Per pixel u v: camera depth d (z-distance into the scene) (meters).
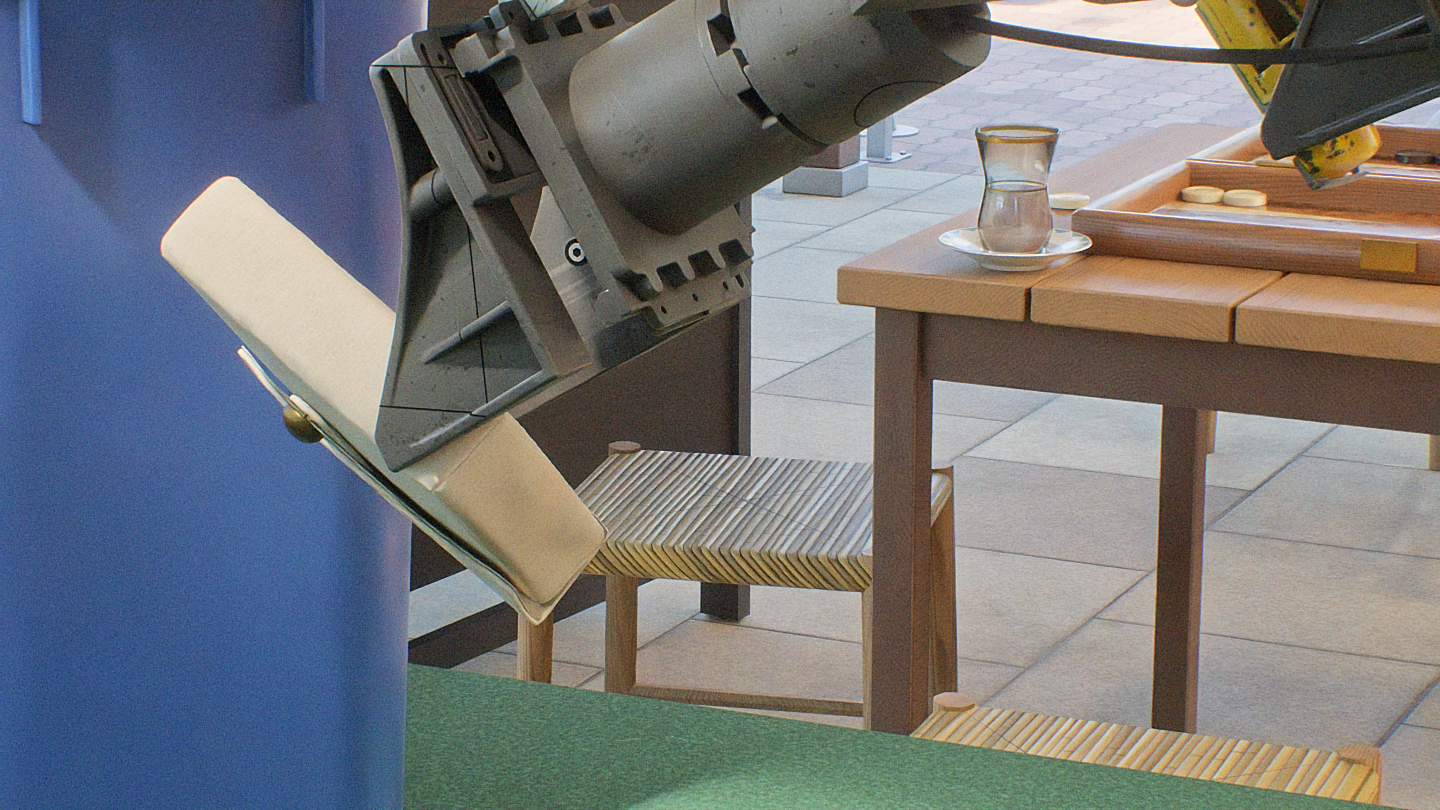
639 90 0.927
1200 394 2.398
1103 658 3.644
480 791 1.405
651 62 0.926
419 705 1.512
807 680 3.571
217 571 1.223
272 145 1.191
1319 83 1.090
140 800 1.230
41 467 1.178
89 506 1.191
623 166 0.933
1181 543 3.143
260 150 1.189
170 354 1.192
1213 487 4.325
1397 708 3.484
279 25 1.180
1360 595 3.869
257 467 1.220
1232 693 3.530
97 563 1.198
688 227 0.955
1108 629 3.744
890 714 2.552
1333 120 1.090
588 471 3.489
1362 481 4.354
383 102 0.929
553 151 0.931
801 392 4.824
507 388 0.951
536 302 0.929
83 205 1.161
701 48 0.917
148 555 1.207
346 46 1.196
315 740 1.260
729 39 0.925
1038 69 7.956
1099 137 7.000
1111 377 2.426
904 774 1.425
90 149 1.158
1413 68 1.071
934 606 3.026
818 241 5.911
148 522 1.204
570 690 1.532
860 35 0.895
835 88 0.906
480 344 0.952
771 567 2.746
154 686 1.222
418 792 1.404
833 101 0.910
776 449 4.510
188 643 1.224
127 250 1.174
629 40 0.938
